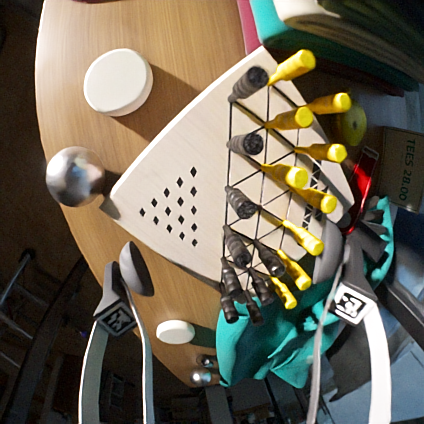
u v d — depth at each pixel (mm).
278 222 124
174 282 176
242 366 262
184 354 244
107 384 1468
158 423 2330
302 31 62
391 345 732
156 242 115
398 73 74
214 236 120
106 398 1247
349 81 124
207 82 115
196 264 127
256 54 81
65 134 110
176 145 95
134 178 98
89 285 1063
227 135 97
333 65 98
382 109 138
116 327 77
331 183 120
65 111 103
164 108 118
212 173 104
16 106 564
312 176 115
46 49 75
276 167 86
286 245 134
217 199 111
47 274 984
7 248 850
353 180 153
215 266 130
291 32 63
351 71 101
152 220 109
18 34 337
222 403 486
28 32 367
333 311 69
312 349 281
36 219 833
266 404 1079
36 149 697
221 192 109
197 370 259
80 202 99
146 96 107
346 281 63
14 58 416
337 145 69
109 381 1522
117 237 149
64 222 876
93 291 1088
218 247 124
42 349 193
